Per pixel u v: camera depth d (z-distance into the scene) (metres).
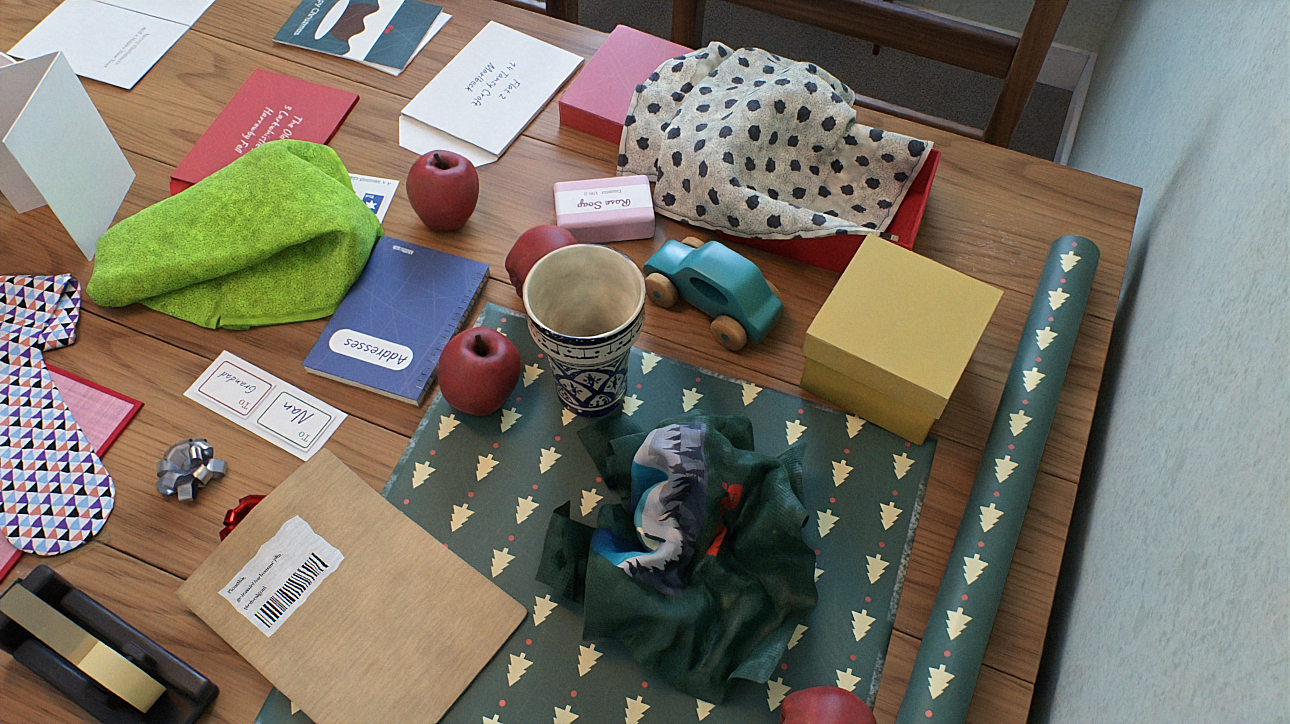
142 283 0.874
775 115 0.923
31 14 1.107
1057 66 2.098
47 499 0.795
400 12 1.107
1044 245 0.944
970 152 1.007
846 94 1.020
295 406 0.845
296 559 0.760
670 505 0.746
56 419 0.833
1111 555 0.732
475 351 0.810
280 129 1.010
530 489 0.808
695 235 0.948
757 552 0.749
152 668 0.703
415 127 1.020
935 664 0.698
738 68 0.997
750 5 1.160
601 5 2.270
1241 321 0.636
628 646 0.714
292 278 0.898
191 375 0.863
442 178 0.900
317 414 0.841
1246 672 0.462
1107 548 0.748
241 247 0.880
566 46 1.086
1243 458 0.554
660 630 0.701
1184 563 0.585
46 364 0.864
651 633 0.706
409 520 0.787
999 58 1.087
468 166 0.919
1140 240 1.016
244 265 0.883
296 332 0.888
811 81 0.937
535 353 0.877
